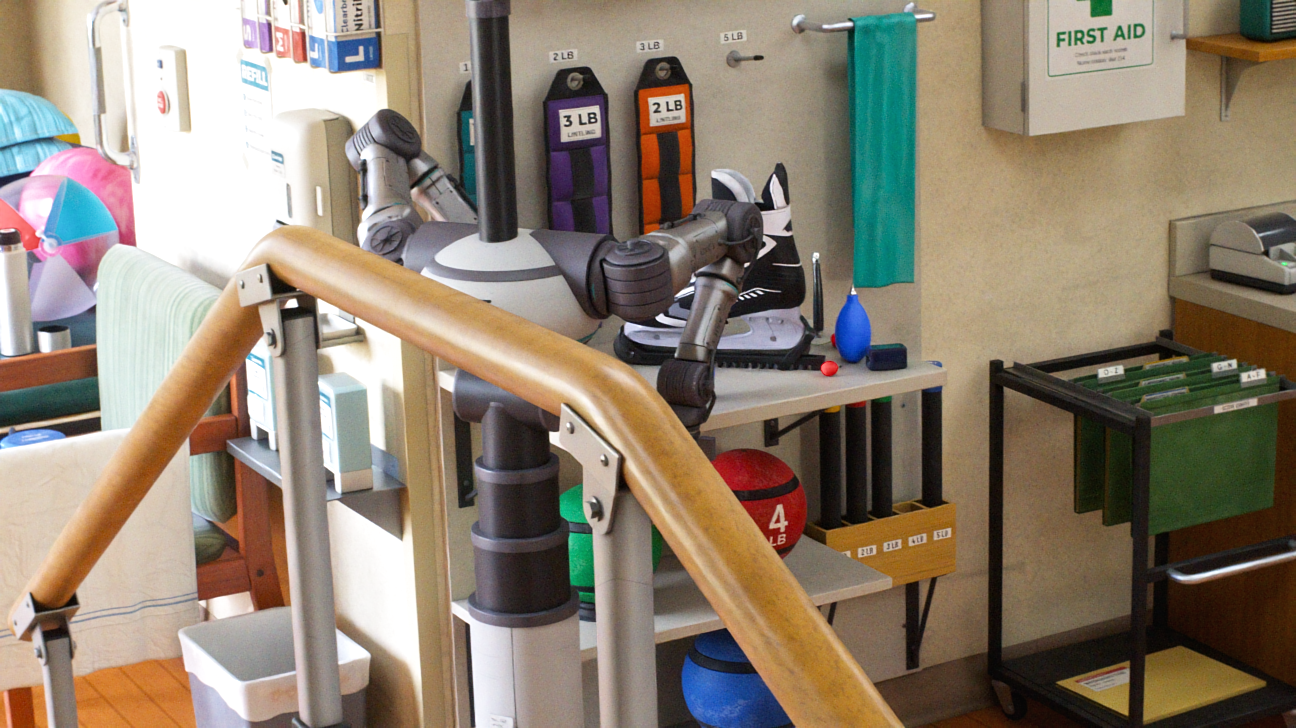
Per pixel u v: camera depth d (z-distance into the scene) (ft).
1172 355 15.497
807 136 14.111
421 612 13.645
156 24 15.815
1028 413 15.359
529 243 11.375
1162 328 15.731
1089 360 15.214
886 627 15.106
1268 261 15.126
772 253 12.890
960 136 14.685
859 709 4.067
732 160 13.913
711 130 13.810
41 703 16.147
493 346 4.911
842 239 14.368
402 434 13.410
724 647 13.788
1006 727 15.337
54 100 26.031
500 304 11.174
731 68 13.787
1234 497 14.490
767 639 4.194
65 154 19.799
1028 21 14.204
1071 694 14.948
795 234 14.210
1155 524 14.258
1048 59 14.318
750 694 13.698
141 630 14.363
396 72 12.913
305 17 13.058
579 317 11.317
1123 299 15.530
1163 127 15.398
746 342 13.145
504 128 11.255
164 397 6.672
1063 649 15.631
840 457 14.385
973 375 15.097
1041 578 15.687
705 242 11.629
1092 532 15.808
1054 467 15.547
